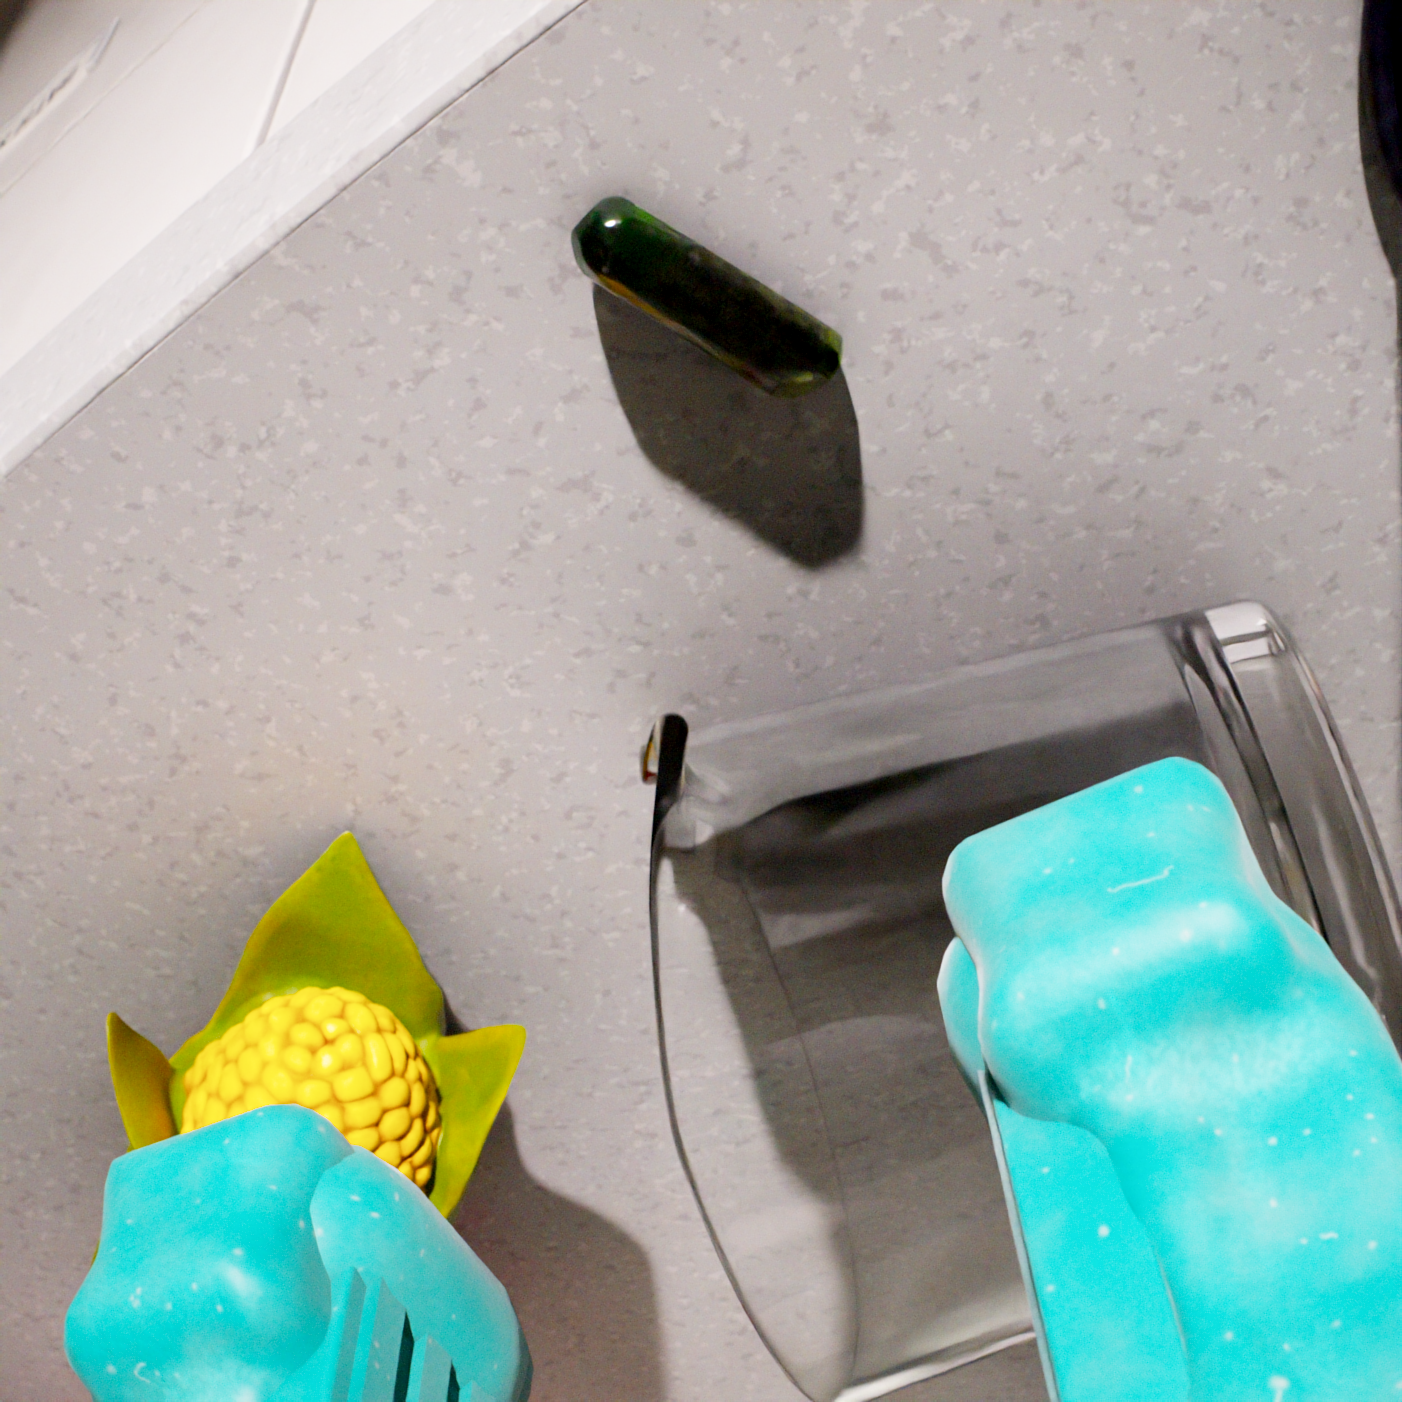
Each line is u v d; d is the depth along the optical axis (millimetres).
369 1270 102
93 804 276
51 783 272
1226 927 85
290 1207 101
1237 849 93
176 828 281
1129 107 203
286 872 290
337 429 229
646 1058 333
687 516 244
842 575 253
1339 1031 87
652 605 255
